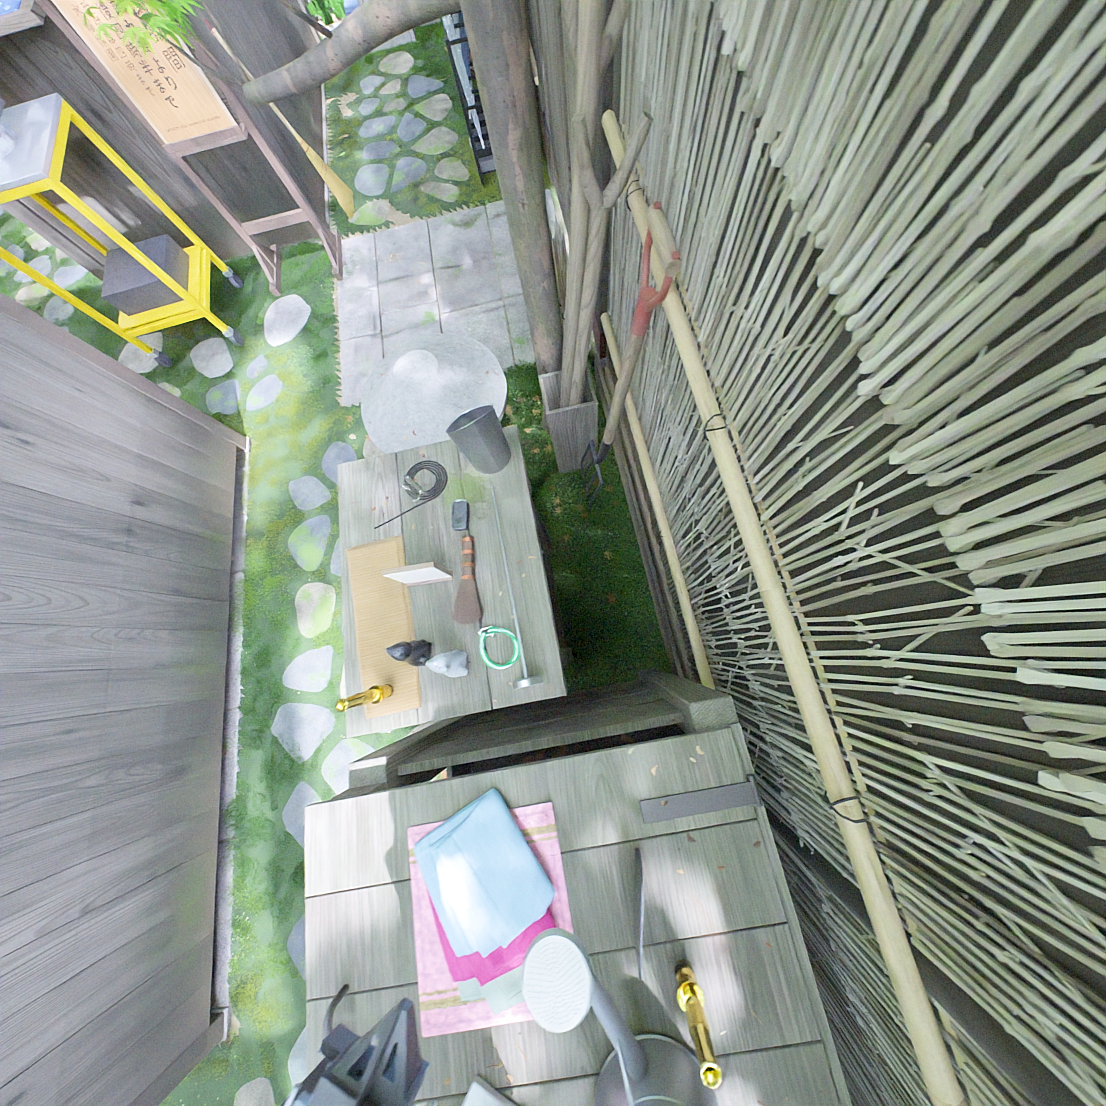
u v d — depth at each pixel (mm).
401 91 2358
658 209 610
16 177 1232
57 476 1084
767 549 570
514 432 792
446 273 1941
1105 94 178
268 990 1224
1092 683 226
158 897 1111
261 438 1785
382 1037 284
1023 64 210
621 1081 429
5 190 1249
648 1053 444
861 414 369
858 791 503
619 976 483
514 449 782
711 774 531
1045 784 262
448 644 692
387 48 2484
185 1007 1119
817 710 507
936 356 277
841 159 333
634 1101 406
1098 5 175
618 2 518
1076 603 227
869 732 456
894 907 450
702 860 506
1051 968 291
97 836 1012
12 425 1016
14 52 1377
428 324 1867
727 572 785
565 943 306
